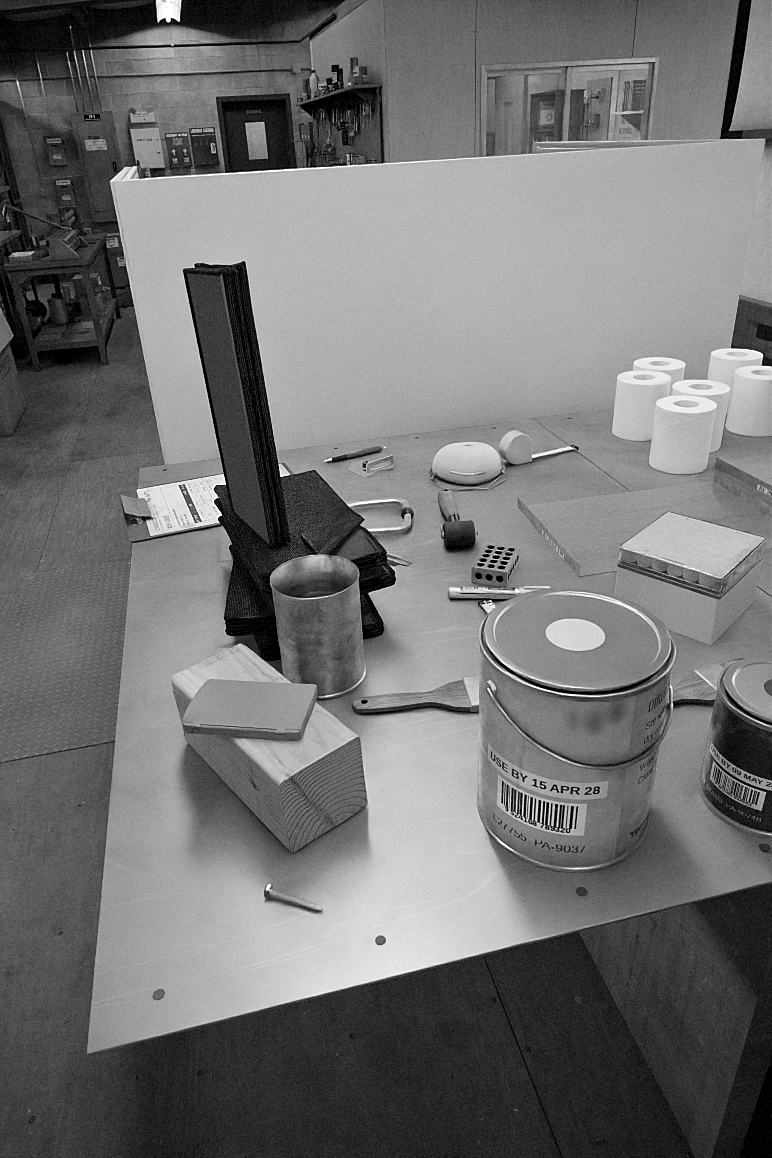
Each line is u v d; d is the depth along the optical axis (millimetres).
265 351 1721
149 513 1359
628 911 642
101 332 6420
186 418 1745
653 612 997
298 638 867
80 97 10135
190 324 1657
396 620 1042
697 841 701
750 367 1587
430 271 1730
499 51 5656
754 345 2359
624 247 1816
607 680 598
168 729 870
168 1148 1412
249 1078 1510
